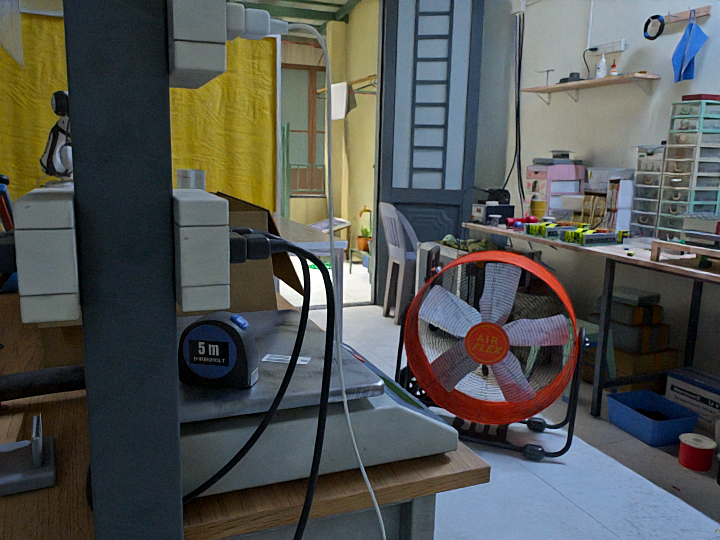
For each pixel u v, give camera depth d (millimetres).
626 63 3259
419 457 659
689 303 2974
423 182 4406
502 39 4242
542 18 3853
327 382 475
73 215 366
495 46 4320
